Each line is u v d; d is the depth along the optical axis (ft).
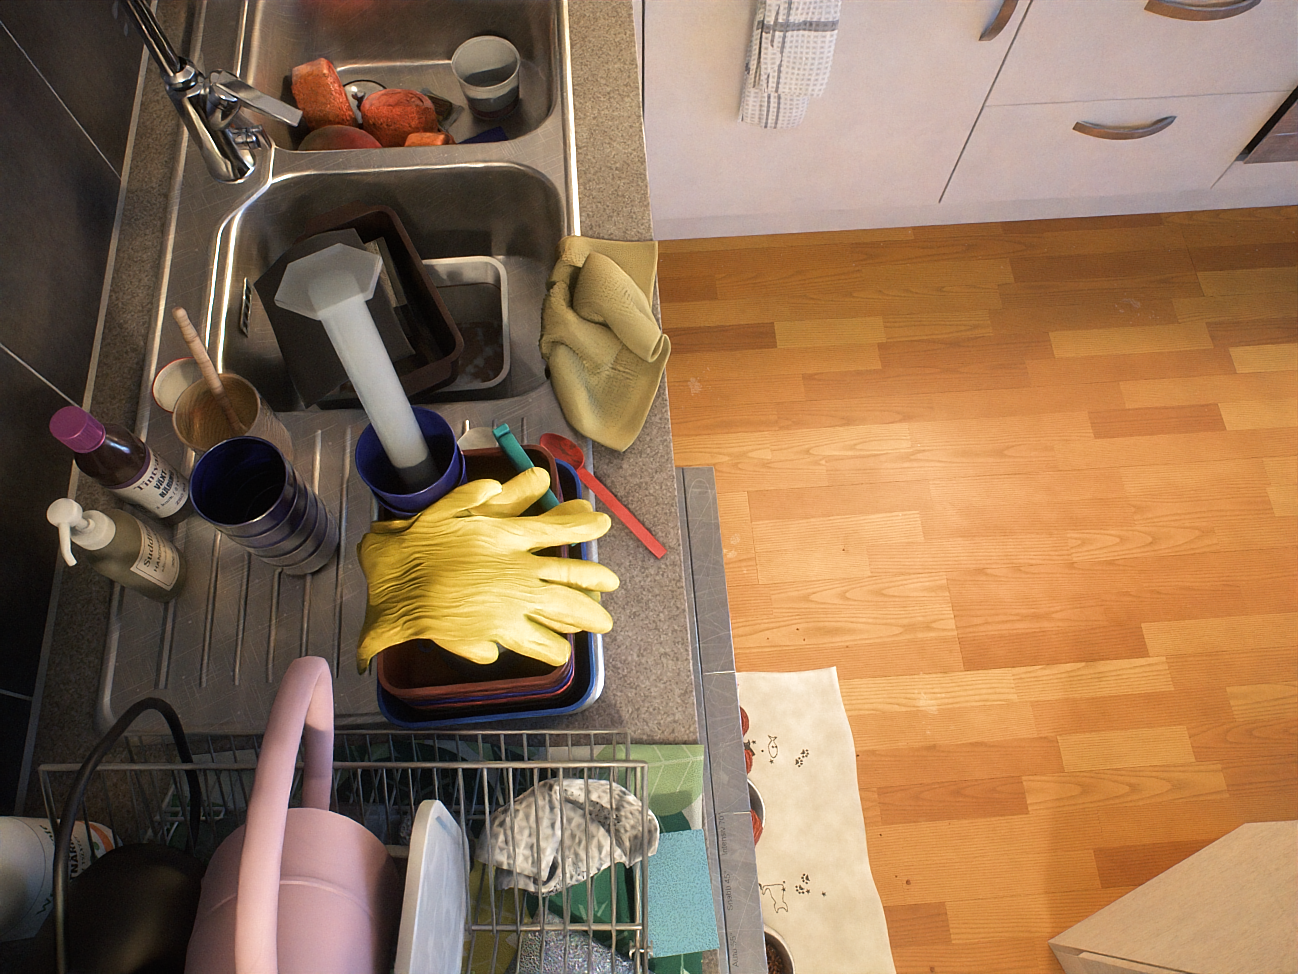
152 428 3.234
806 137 5.905
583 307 3.244
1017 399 6.651
